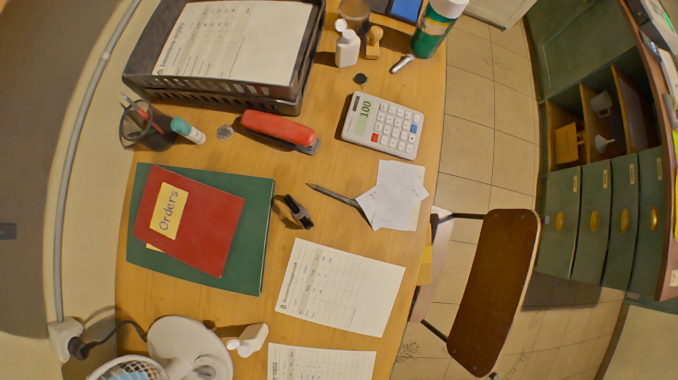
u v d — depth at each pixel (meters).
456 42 1.317
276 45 0.424
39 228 0.240
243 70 0.419
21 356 0.144
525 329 1.153
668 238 0.326
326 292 0.451
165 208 0.427
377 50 0.478
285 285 0.451
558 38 1.006
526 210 0.461
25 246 0.208
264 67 0.419
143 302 0.442
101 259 0.404
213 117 0.481
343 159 0.475
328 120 0.482
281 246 0.459
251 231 0.437
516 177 1.240
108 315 0.416
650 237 0.426
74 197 0.321
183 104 0.484
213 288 0.449
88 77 0.294
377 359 0.438
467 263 1.194
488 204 1.224
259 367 0.434
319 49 0.497
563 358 1.120
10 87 0.142
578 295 1.169
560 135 1.120
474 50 1.315
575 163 1.039
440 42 0.431
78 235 0.336
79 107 0.294
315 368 0.435
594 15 0.657
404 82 0.492
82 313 0.333
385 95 0.489
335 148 0.477
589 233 0.776
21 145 0.189
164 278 0.449
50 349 0.222
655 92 0.382
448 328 1.159
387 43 0.501
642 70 0.511
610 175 0.691
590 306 1.158
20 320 0.169
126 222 0.458
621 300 1.154
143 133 0.378
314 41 0.495
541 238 1.166
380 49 0.499
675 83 0.319
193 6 0.436
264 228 0.438
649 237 0.431
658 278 0.341
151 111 0.382
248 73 0.418
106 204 0.412
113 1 0.273
